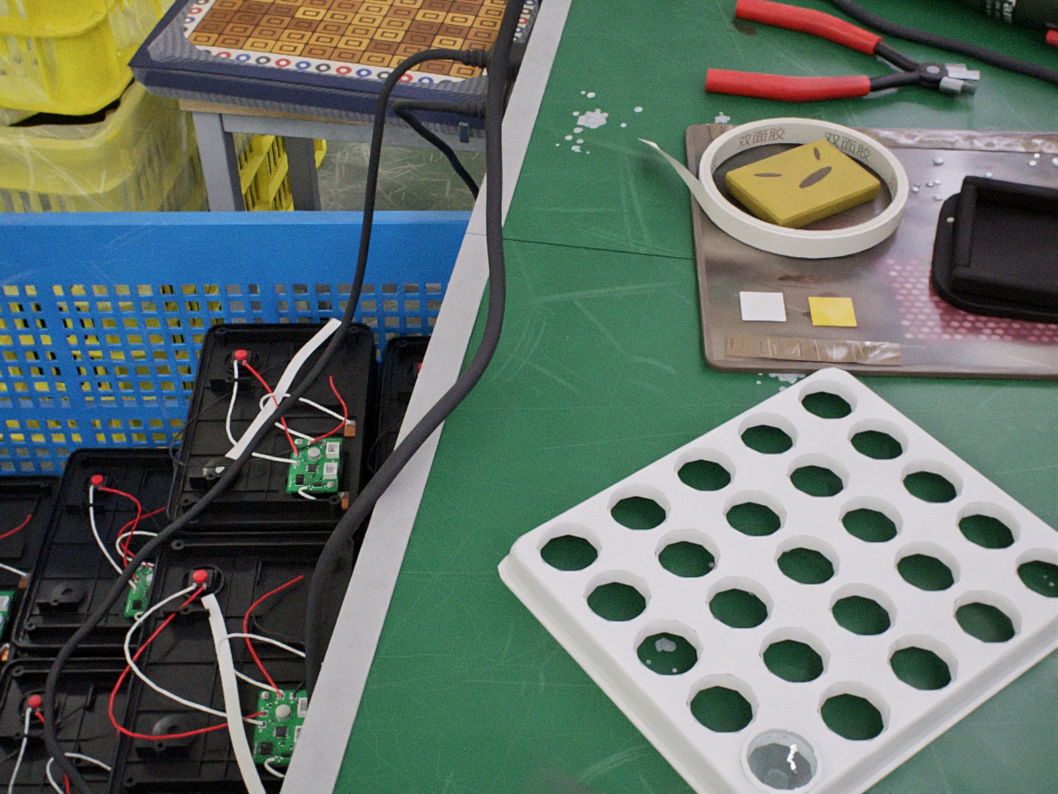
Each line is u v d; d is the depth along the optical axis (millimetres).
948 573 449
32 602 995
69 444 1163
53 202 1291
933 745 404
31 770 901
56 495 1062
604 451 486
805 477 478
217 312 1067
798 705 399
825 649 414
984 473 480
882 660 410
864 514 466
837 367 512
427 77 1156
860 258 557
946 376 512
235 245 1023
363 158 1921
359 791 393
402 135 1209
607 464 482
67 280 1043
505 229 576
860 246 557
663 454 486
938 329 527
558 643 429
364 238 849
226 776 754
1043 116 637
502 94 505
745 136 604
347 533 472
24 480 1116
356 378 977
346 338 1001
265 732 767
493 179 509
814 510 451
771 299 538
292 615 831
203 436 936
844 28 674
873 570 434
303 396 964
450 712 411
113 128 1254
